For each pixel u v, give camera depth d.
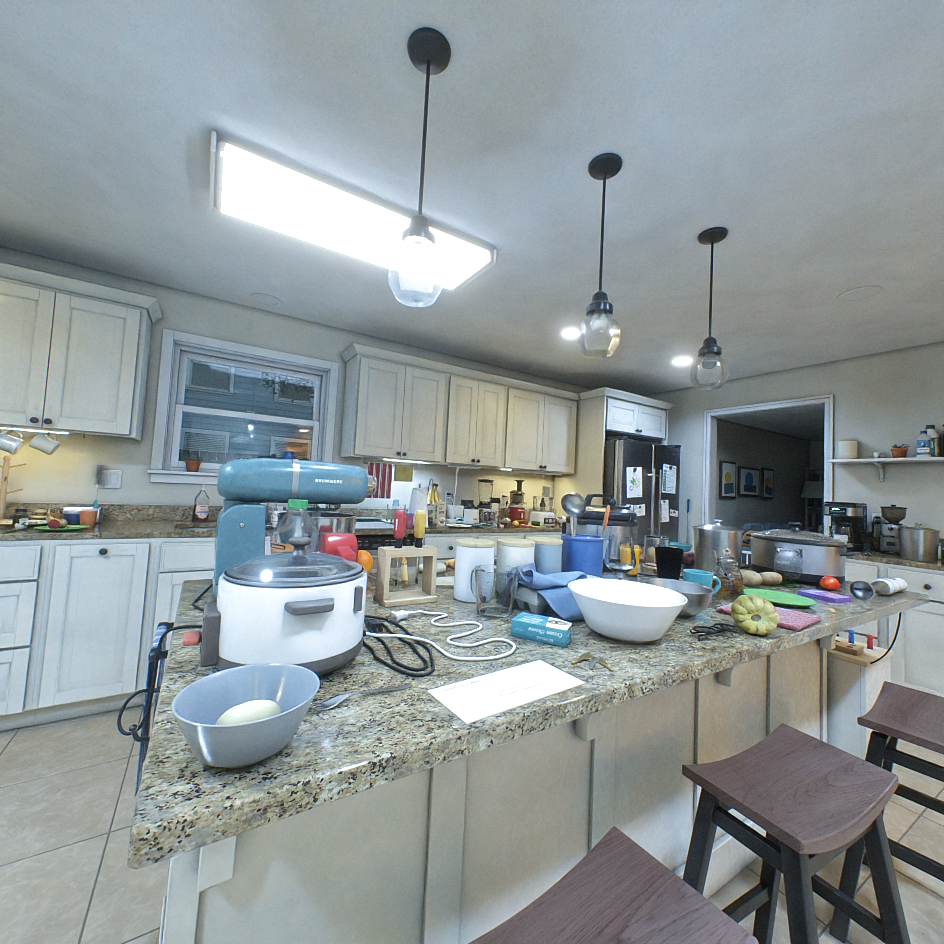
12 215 2.111
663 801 1.261
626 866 0.709
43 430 2.364
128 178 1.795
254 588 0.631
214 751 0.437
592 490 4.128
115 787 1.675
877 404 3.345
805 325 2.905
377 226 1.884
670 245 2.062
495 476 4.193
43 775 1.725
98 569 2.114
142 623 2.215
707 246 2.056
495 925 0.941
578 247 2.115
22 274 2.230
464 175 1.669
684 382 4.462
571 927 0.625
